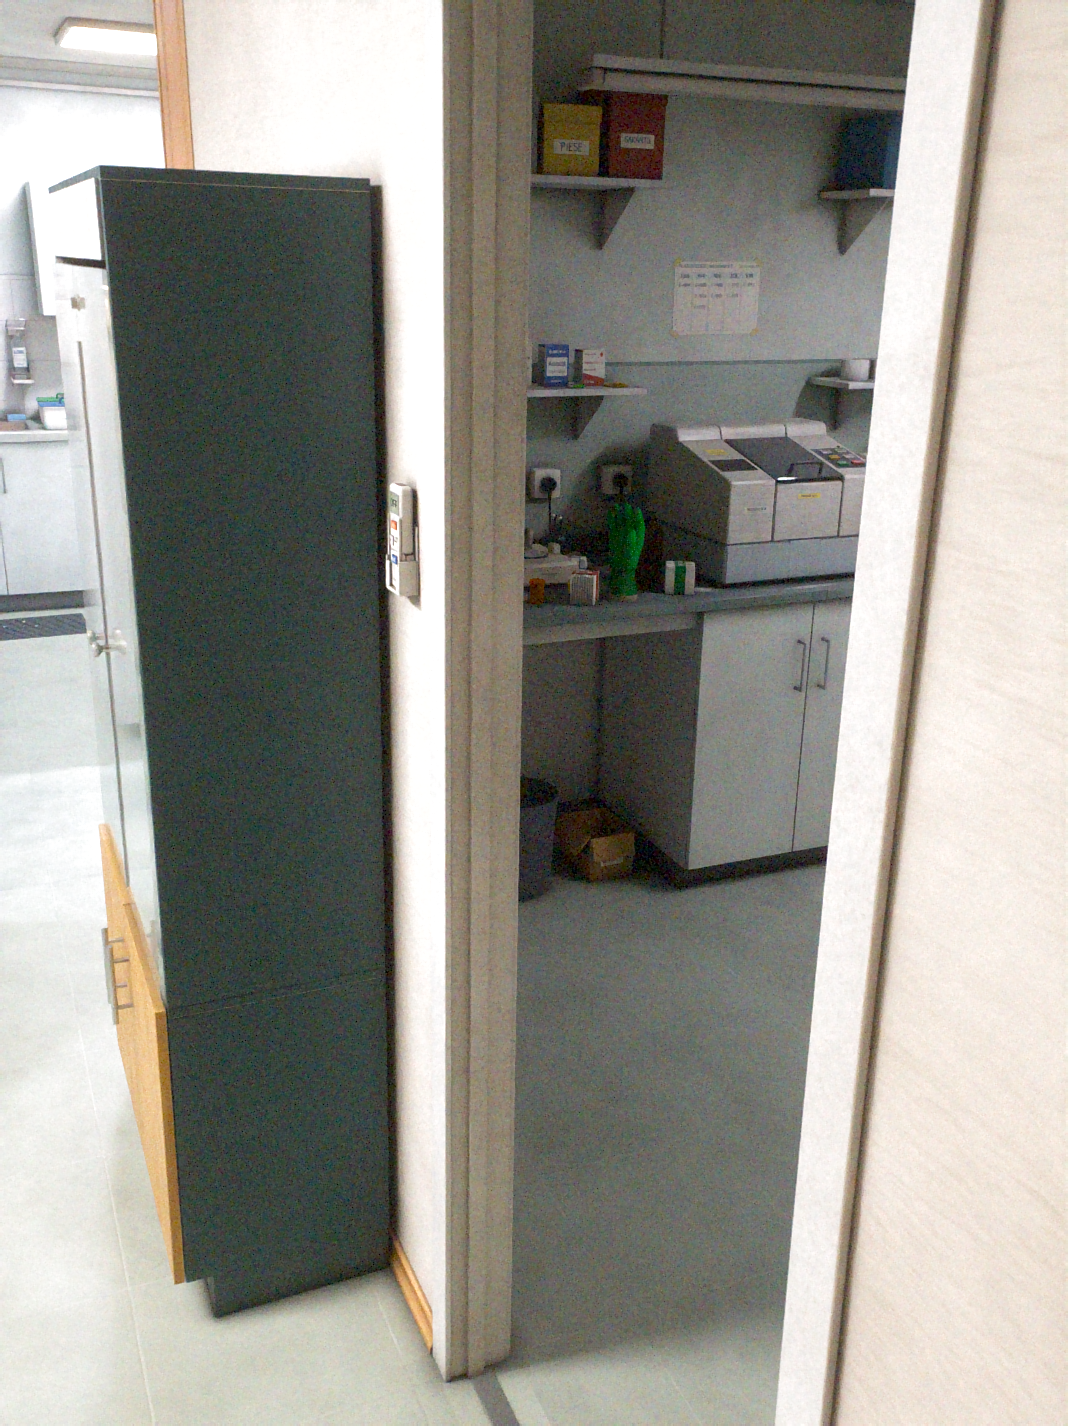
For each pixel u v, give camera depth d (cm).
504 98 162.3
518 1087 298.8
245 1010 217.2
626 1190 266.7
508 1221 217.5
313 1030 223.4
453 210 163.9
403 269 182.2
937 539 88.6
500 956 200.3
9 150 669.7
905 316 87.4
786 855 409.3
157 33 332.3
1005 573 83.2
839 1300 109.1
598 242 386.0
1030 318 79.2
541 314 385.7
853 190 394.7
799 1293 113.5
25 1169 270.0
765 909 383.7
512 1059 207.8
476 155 161.8
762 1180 270.5
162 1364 223.8
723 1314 236.3
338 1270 240.8
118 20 542.2
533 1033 319.7
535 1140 281.1
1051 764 81.4
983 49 79.6
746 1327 233.6
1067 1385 86.6
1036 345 79.0
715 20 380.2
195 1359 224.8
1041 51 76.5
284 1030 221.2
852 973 101.0
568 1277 243.9
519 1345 228.6
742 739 381.0
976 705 86.9
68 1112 287.8
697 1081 302.5
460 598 179.9
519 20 160.3
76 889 387.6
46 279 663.1
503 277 168.9
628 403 405.2
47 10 525.4
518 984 341.1
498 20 159.4
